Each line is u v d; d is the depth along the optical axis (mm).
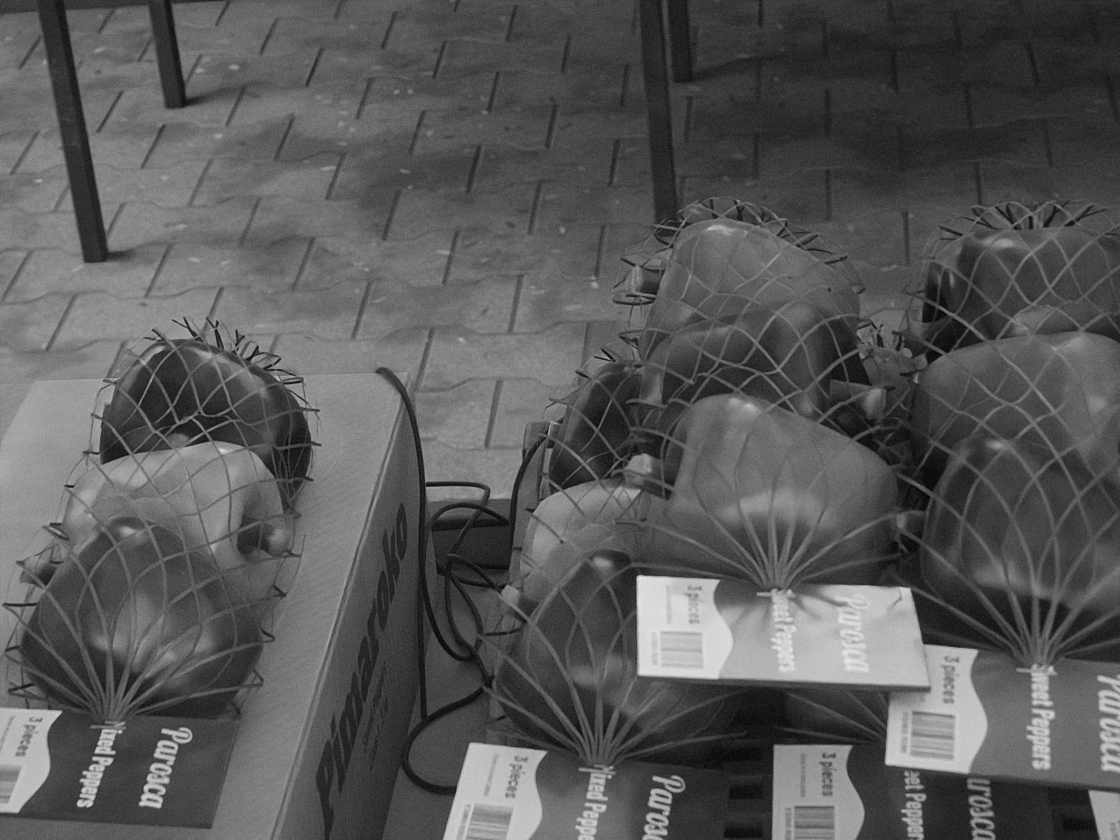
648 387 948
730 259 979
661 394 925
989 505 831
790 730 887
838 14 4203
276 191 3815
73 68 3558
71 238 3742
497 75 4127
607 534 958
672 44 3998
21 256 3706
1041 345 901
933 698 796
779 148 3772
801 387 913
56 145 4052
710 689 893
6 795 865
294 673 985
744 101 3933
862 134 3784
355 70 4200
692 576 865
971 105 3837
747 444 858
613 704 886
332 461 1122
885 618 821
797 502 851
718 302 988
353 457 1123
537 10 4355
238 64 4274
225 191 3833
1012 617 827
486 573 1185
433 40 4287
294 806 932
